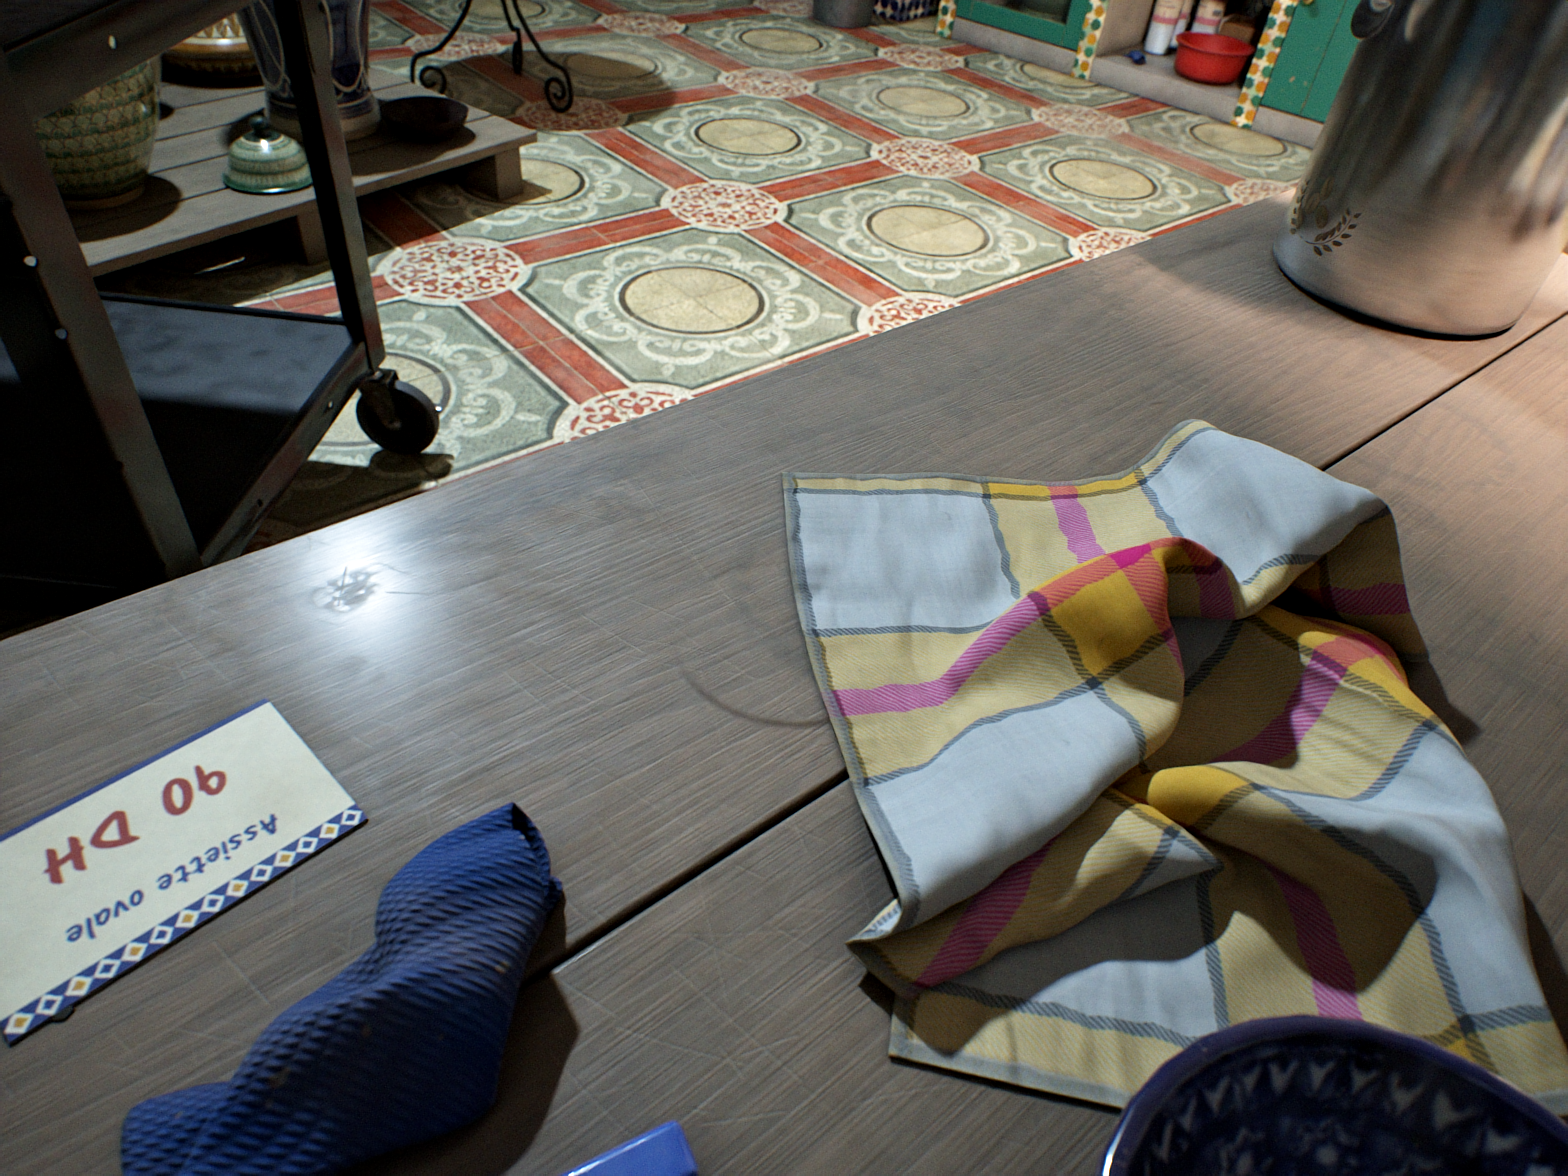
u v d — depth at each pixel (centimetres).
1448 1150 17.3
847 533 33.3
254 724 25.7
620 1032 20.9
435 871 20.5
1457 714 29.7
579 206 225.7
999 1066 20.9
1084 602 26.9
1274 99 299.3
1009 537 33.8
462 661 28.0
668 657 28.7
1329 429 41.0
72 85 79.4
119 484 91.0
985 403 40.3
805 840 24.7
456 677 27.5
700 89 292.8
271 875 22.7
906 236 228.6
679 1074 20.4
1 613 123.5
